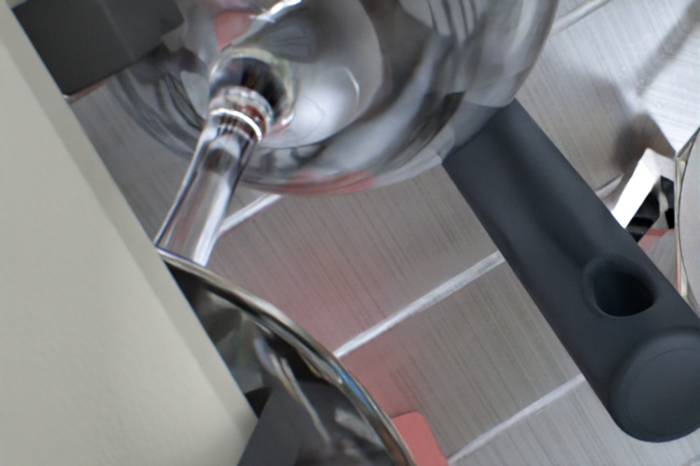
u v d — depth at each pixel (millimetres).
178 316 102
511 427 577
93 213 97
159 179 494
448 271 543
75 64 133
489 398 571
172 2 144
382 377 552
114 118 481
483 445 576
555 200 303
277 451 104
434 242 536
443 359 557
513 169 318
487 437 575
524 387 574
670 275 522
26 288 87
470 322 554
